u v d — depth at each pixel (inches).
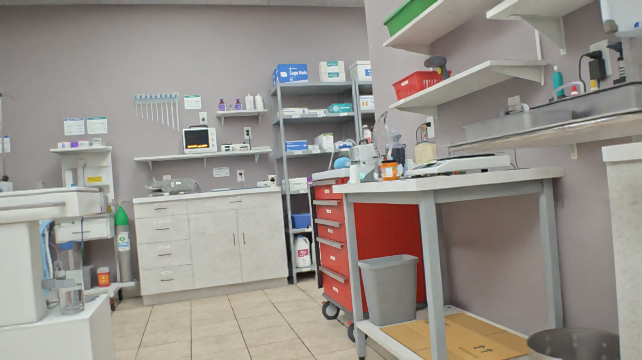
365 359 90.12
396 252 101.38
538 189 65.08
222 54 180.09
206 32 178.71
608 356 55.72
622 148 42.35
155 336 116.55
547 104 37.01
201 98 177.31
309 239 186.79
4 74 158.78
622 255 43.62
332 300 112.58
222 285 159.32
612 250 57.63
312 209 119.84
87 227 146.77
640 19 44.97
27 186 159.64
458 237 92.58
